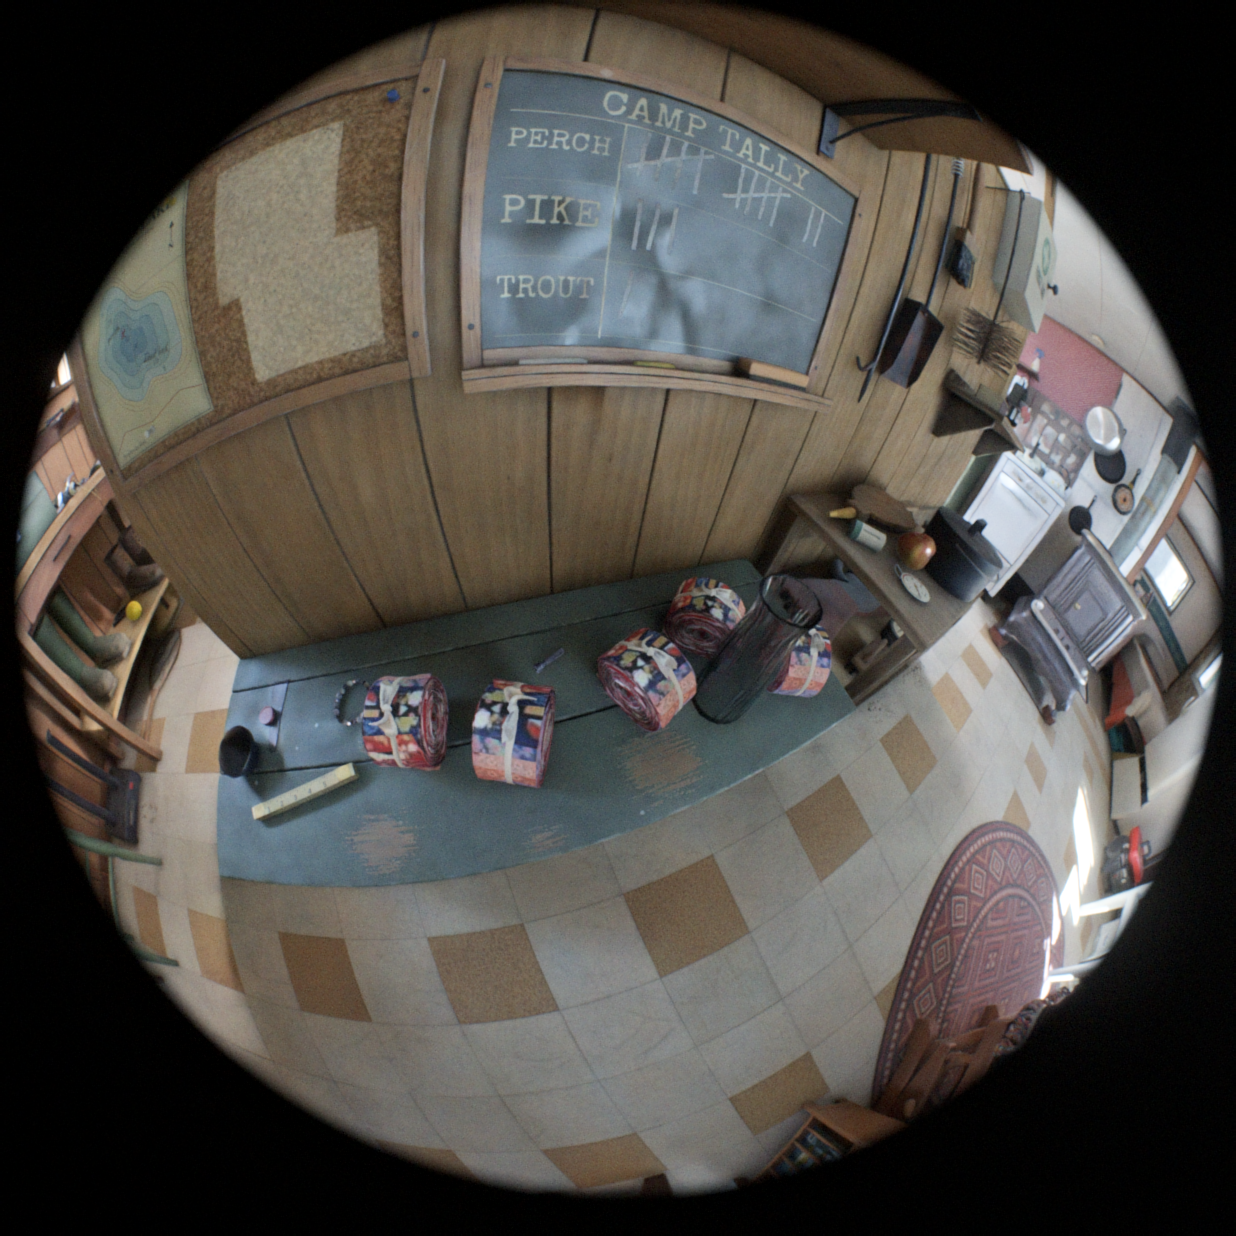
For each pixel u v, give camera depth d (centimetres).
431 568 40.6
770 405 39.8
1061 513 102.9
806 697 44.6
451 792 31.2
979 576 37.4
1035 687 102.5
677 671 36.3
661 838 65.9
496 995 36.0
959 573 39.9
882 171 11.8
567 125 9.5
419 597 43.2
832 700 44.5
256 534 25.2
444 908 47.8
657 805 33.4
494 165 11.2
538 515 41.3
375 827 26.3
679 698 36.3
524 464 35.4
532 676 42.5
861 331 32.9
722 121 9.7
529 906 52.1
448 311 20.7
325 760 29.5
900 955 37.7
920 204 13.1
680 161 13.7
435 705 33.6
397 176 8.9
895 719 90.8
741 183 15.8
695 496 48.4
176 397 9.9
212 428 14.4
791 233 20.5
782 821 69.3
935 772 76.6
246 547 25.3
